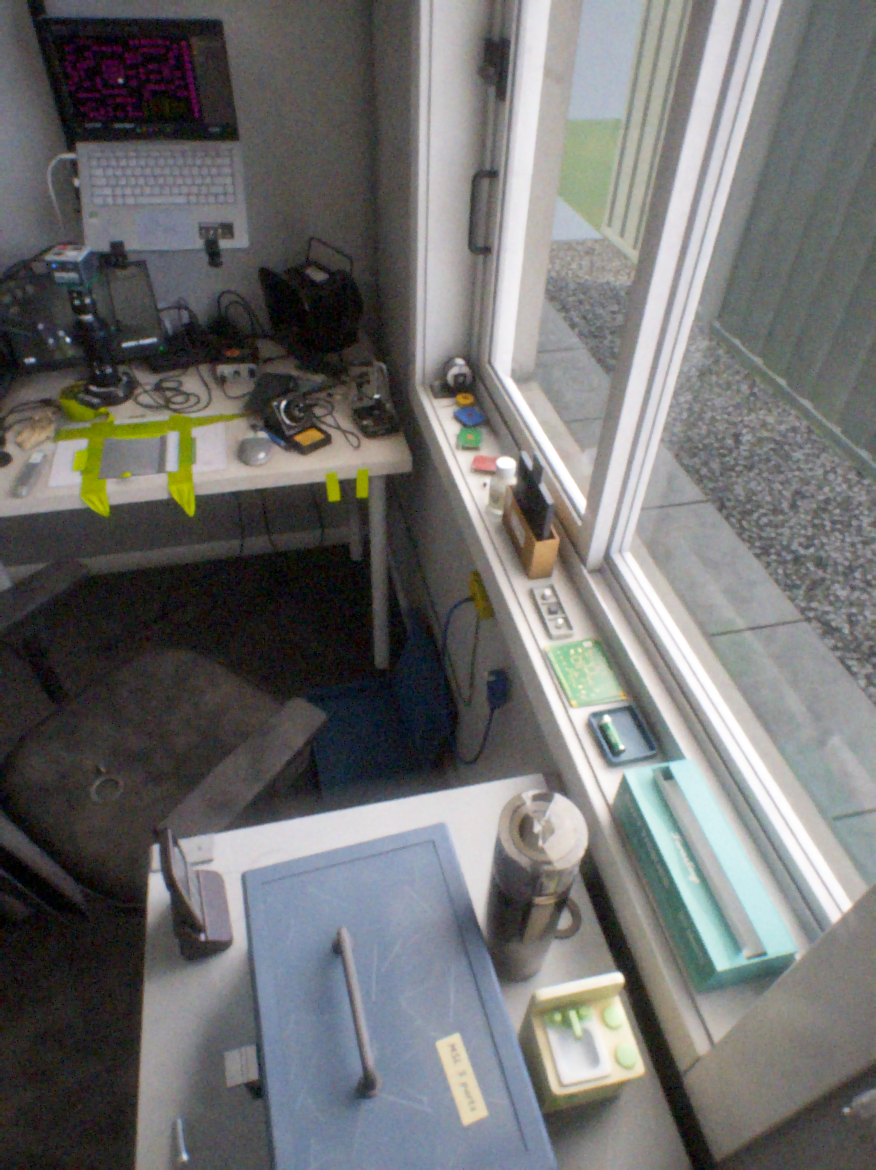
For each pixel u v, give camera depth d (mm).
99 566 2310
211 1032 733
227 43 1510
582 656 988
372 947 660
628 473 967
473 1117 571
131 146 1487
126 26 1338
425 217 1294
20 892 932
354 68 1587
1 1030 1417
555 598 1069
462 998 632
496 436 1378
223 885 824
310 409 1489
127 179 1489
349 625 2199
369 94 1625
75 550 2264
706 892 704
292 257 1822
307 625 2195
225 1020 741
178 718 1407
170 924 807
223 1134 675
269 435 1571
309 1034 610
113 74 1392
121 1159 1281
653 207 759
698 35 650
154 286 1797
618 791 819
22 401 1663
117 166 1487
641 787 784
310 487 2278
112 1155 1284
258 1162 661
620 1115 693
